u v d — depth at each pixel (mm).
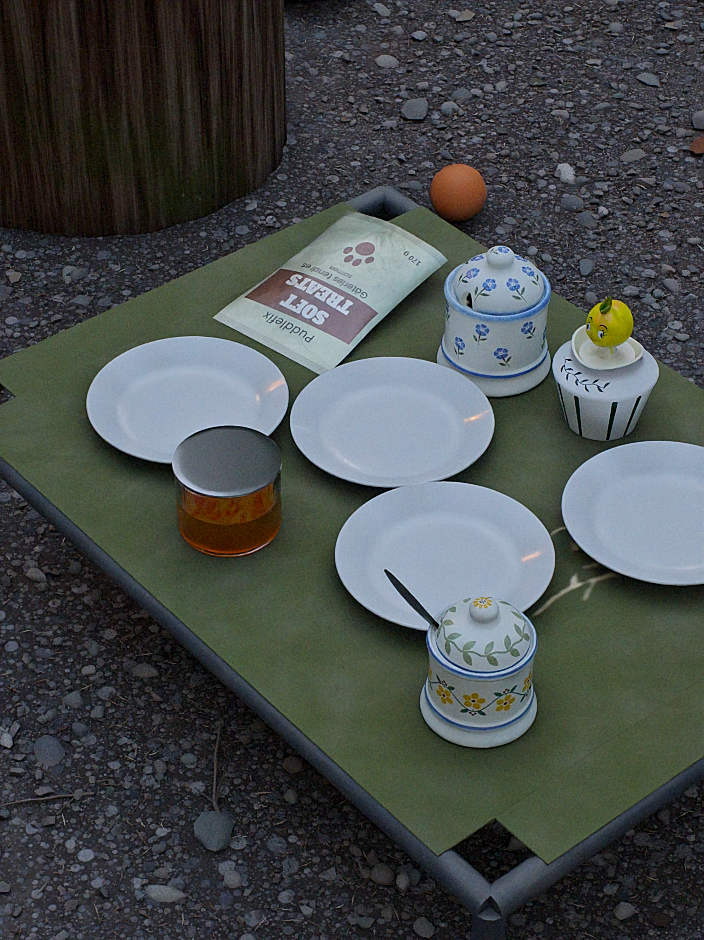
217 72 2407
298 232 2164
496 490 1867
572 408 1898
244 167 2519
